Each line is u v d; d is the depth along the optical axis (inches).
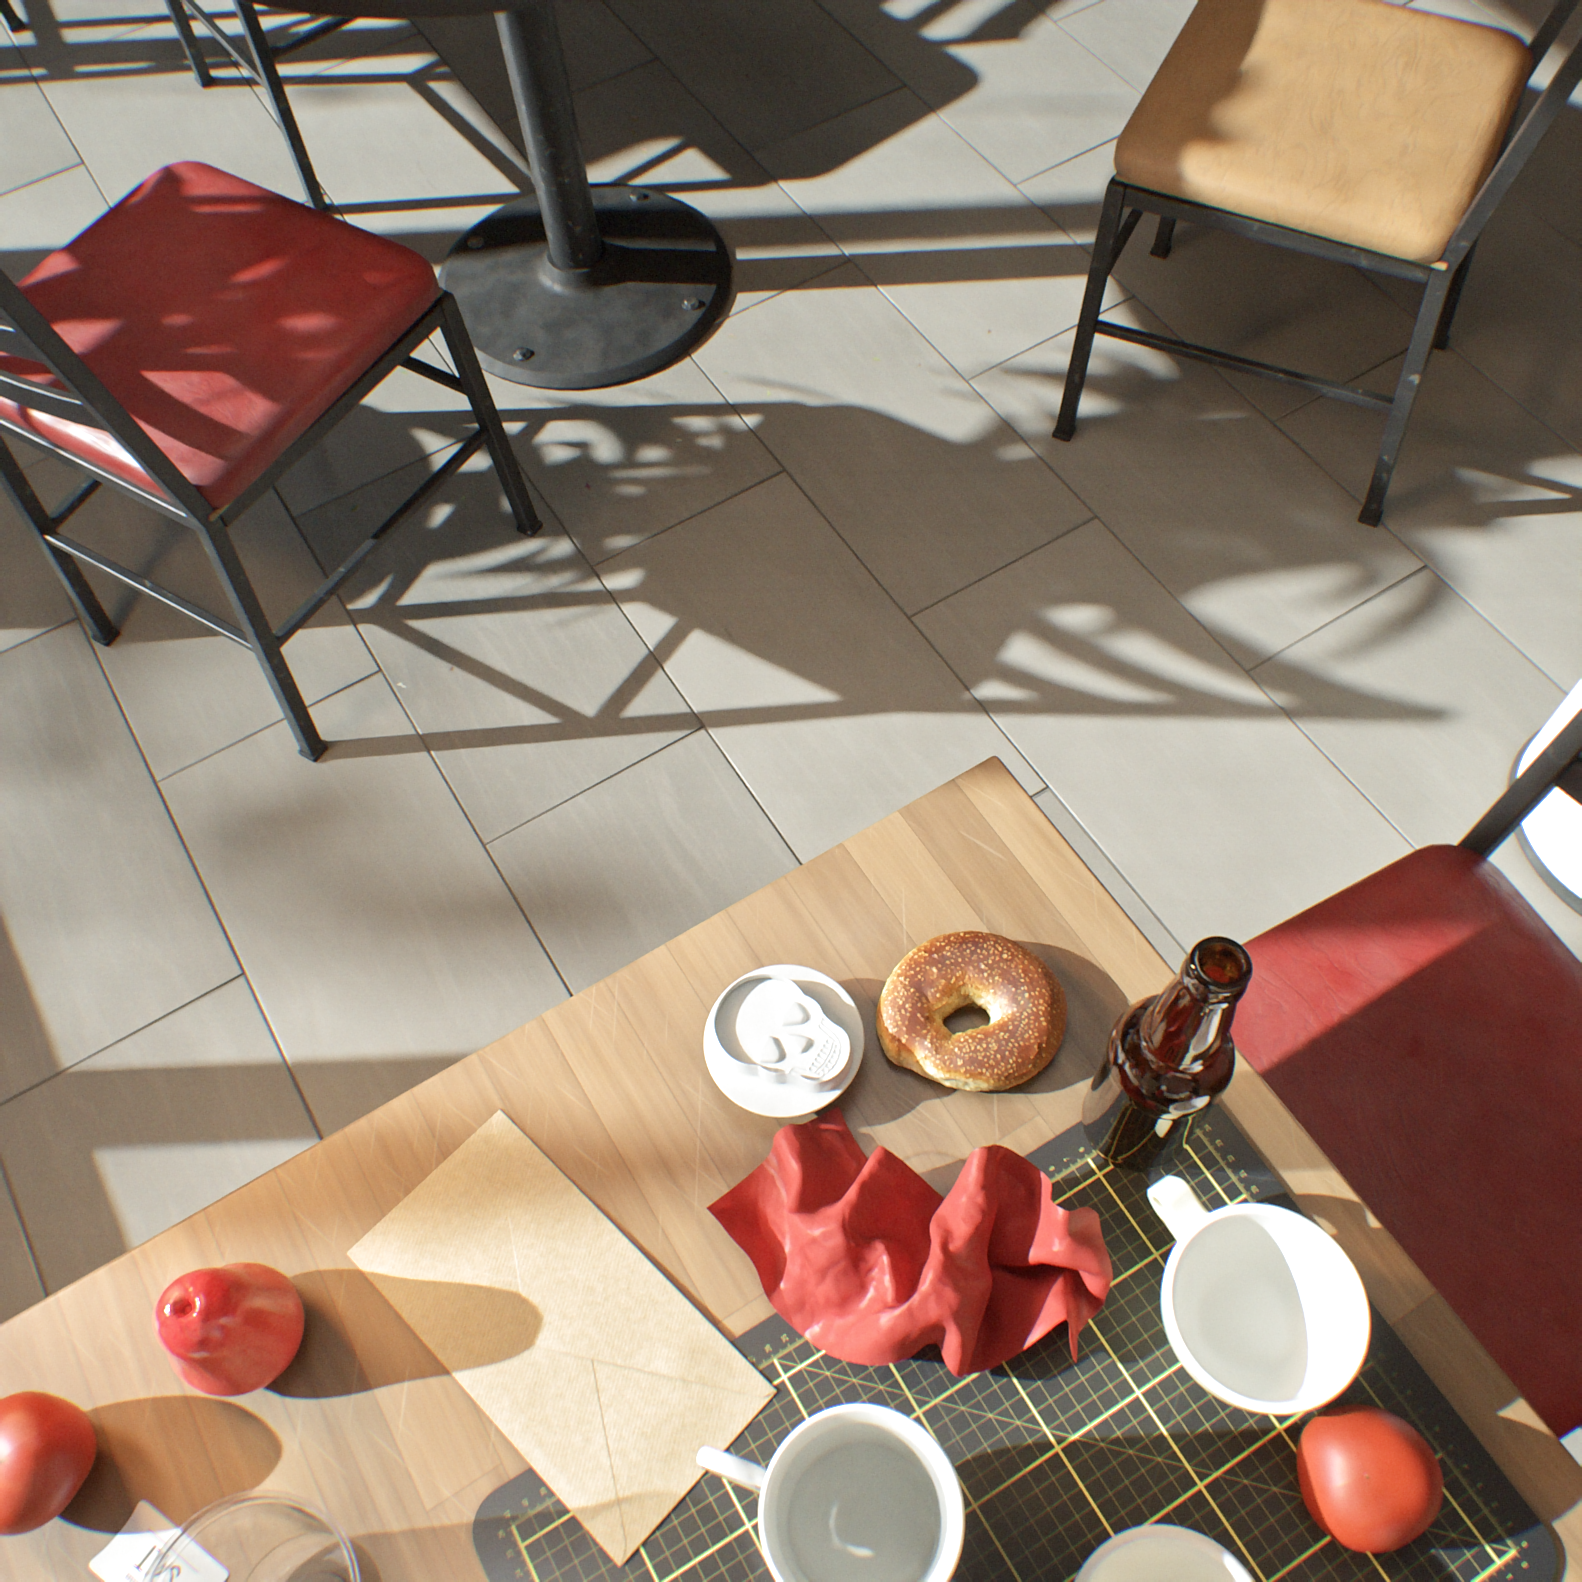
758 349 84.70
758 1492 26.13
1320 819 68.24
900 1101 32.35
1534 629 73.10
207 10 103.13
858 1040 32.02
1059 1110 32.12
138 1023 65.26
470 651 74.73
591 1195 31.56
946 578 75.98
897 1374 29.43
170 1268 31.10
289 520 79.51
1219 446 79.81
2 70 100.50
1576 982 44.93
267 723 72.99
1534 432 79.49
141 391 59.29
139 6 103.64
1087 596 75.12
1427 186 62.81
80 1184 61.73
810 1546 26.71
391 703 73.34
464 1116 32.53
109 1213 61.08
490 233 89.19
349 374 60.86
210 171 66.48
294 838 69.69
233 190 65.62
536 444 81.64
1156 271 86.75
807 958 34.12
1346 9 69.15
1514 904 46.32
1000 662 73.29
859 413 81.93
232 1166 61.88
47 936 67.56
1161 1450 28.57
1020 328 84.77
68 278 62.93
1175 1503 28.10
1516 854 67.00
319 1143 32.36
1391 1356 29.27
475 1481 28.84
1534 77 94.37
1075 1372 29.33
